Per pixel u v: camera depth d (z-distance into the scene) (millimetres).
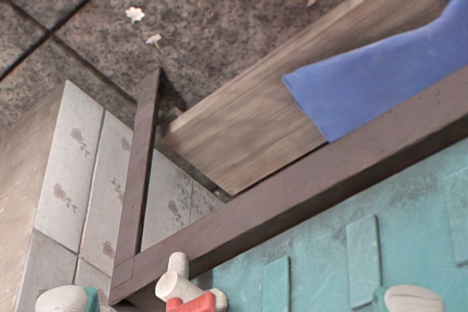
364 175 634
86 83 985
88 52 950
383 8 777
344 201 653
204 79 957
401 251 581
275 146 929
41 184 889
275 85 863
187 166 1070
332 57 814
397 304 169
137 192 849
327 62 817
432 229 569
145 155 874
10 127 1051
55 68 974
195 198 1070
